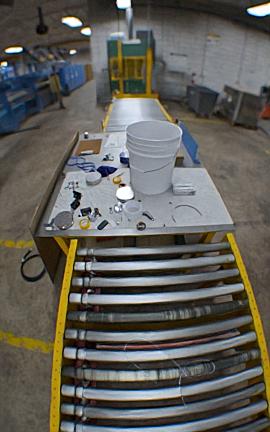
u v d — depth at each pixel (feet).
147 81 8.974
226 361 1.439
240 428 0.832
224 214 2.970
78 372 1.437
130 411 1.145
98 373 1.447
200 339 1.696
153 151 2.539
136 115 6.842
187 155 4.377
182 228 2.799
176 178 3.688
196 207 3.102
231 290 2.051
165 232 2.757
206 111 13.997
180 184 3.345
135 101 8.814
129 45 11.487
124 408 1.190
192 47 14.176
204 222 2.863
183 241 4.381
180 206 3.126
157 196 3.313
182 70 16.598
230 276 2.211
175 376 1.403
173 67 16.381
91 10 10.715
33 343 3.590
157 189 3.228
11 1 3.845
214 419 0.975
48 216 3.042
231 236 2.662
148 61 7.971
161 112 7.163
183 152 4.486
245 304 1.889
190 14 10.966
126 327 2.069
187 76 17.153
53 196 3.409
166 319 1.888
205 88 14.837
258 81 16.101
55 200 3.325
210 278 2.211
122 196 3.162
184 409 1.113
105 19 11.731
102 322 1.894
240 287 2.057
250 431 0.764
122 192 3.235
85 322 1.911
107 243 4.707
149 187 3.181
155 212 3.042
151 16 11.548
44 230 2.825
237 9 9.387
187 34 12.967
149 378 1.406
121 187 3.456
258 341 1.534
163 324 2.080
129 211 2.870
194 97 13.825
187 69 16.441
